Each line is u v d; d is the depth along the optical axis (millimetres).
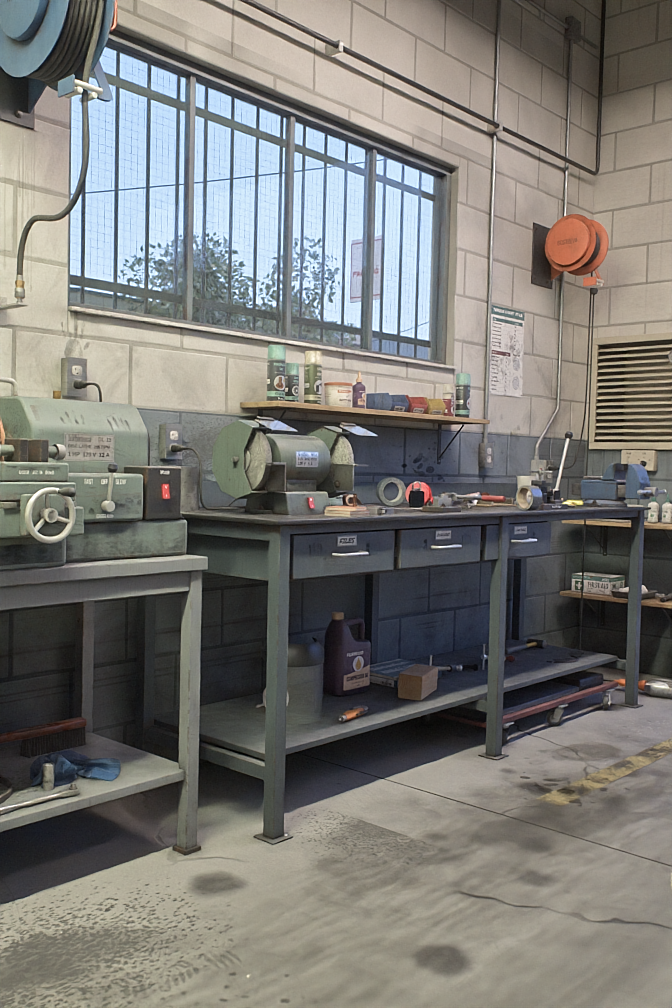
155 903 2341
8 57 2605
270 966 2061
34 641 2911
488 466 4596
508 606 4854
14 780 2523
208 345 3353
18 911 2285
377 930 2231
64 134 2909
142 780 2544
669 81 5015
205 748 2938
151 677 3146
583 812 3033
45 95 2858
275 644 2718
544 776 3378
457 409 4288
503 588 3560
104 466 2566
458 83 4346
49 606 2945
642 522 4389
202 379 3341
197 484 3089
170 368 3238
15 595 2233
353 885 2465
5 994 1934
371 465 4024
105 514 2438
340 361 3855
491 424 4666
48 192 2880
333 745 3688
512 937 2214
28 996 1928
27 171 2826
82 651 2955
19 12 2512
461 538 3370
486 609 4710
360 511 2996
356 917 2292
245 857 2624
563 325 5127
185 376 3285
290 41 3575
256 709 3323
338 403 3656
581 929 2262
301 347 3689
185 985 1979
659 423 5062
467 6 4369
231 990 1965
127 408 2672
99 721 3095
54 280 2906
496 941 2194
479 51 4452
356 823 2886
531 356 4906
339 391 3653
